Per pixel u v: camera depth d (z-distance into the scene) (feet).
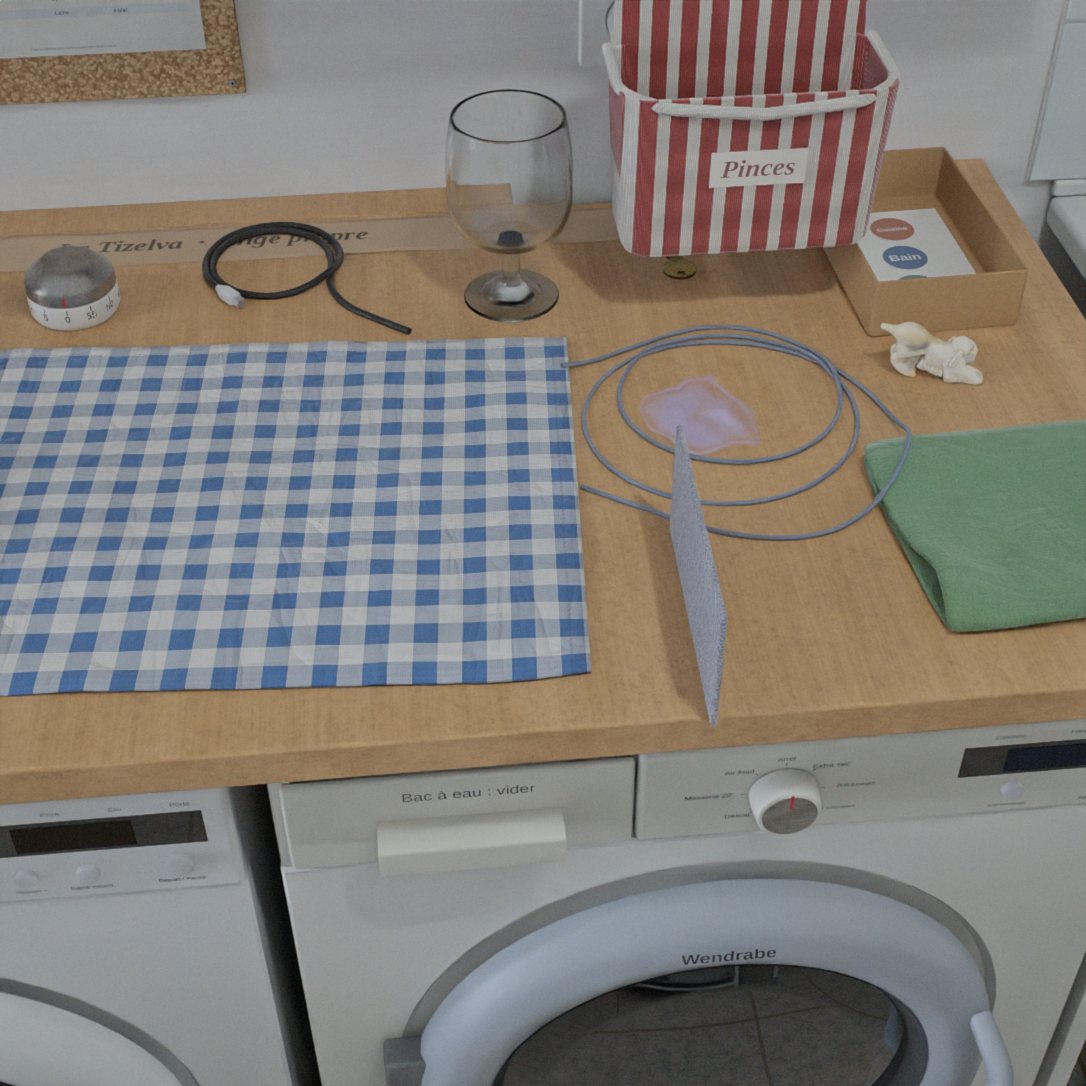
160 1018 3.738
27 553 3.354
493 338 3.940
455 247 4.300
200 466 3.571
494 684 3.078
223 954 3.591
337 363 3.864
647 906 3.523
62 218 4.431
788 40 3.820
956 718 3.086
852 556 3.351
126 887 3.372
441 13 4.216
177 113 4.331
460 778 3.243
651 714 3.017
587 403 3.746
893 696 3.048
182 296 4.126
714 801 3.374
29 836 3.224
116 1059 3.681
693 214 3.770
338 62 4.279
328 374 3.833
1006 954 3.916
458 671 3.087
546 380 3.808
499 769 3.252
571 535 3.376
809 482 3.537
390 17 4.210
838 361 3.888
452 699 3.049
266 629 3.177
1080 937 3.898
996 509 3.402
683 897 3.522
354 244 4.313
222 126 4.369
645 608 3.236
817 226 3.828
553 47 4.311
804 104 3.578
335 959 3.648
